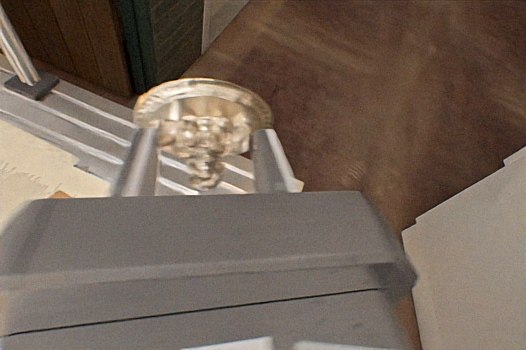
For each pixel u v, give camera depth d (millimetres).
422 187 1654
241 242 71
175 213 75
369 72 2086
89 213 72
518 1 3415
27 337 53
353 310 64
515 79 2492
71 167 464
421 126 1916
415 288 1308
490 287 974
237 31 1990
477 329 993
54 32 1307
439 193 1660
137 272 63
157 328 57
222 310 61
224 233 72
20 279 59
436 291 1191
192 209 77
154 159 130
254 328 59
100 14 1145
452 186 1709
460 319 1062
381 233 78
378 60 2186
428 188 1660
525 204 912
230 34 1957
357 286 69
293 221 78
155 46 1285
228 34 1953
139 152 114
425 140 1857
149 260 65
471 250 1068
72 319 57
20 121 499
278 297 64
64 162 466
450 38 2603
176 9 1314
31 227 68
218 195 82
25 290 60
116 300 60
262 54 1927
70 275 61
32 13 1260
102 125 516
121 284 63
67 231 68
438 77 2249
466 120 2055
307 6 2345
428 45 2457
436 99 2101
